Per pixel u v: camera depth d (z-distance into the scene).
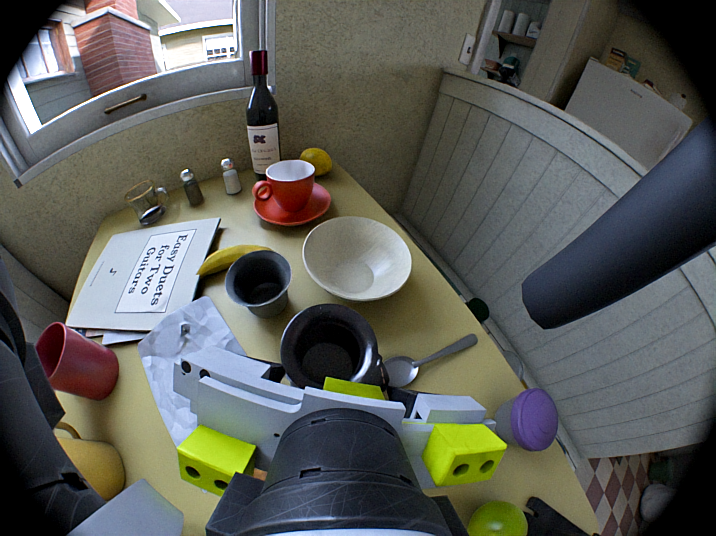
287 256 0.340
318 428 0.062
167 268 0.271
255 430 0.071
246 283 0.259
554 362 0.463
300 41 0.316
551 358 0.474
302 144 0.544
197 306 0.245
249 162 0.507
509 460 0.174
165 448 0.143
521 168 0.433
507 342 0.622
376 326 0.284
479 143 0.515
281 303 0.250
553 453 0.170
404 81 0.497
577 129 0.260
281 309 0.261
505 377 0.249
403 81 0.496
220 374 0.082
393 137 0.660
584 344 0.370
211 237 0.320
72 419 0.107
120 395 0.159
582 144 0.264
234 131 0.421
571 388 0.406
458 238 0.729
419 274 0.352
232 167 0.385
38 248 0.228
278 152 0.427
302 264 0.333
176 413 0.171
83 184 0.259
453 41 0.412
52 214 0.227
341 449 0.050
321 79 0.414
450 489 0.157
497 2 0.284
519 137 0.401
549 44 0.528
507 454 0.179
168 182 0.414
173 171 0.403
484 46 0.430
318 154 0.458
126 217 0.353
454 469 0.056
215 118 0.371
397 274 0.291
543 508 0.114
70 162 0.205
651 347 0.192
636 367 0.224
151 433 0.147
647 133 0.351
